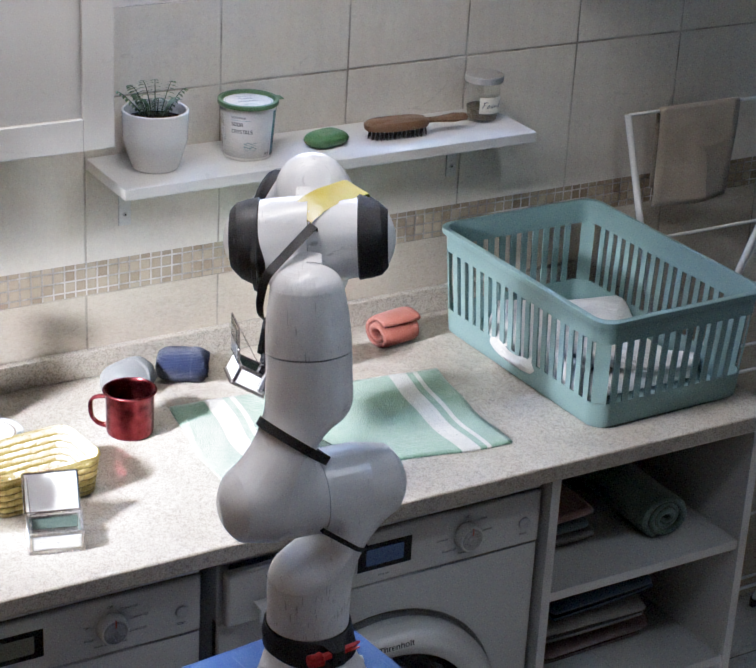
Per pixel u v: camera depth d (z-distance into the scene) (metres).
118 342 3.362
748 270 4.100
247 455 2.418
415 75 3.469
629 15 3.670
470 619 3.239
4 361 3.260
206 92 3.263
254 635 3.007
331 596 2.480
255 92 3.250
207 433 3.157
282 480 2.388
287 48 3.311
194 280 3.394
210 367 3.402
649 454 3.230
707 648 3.614
